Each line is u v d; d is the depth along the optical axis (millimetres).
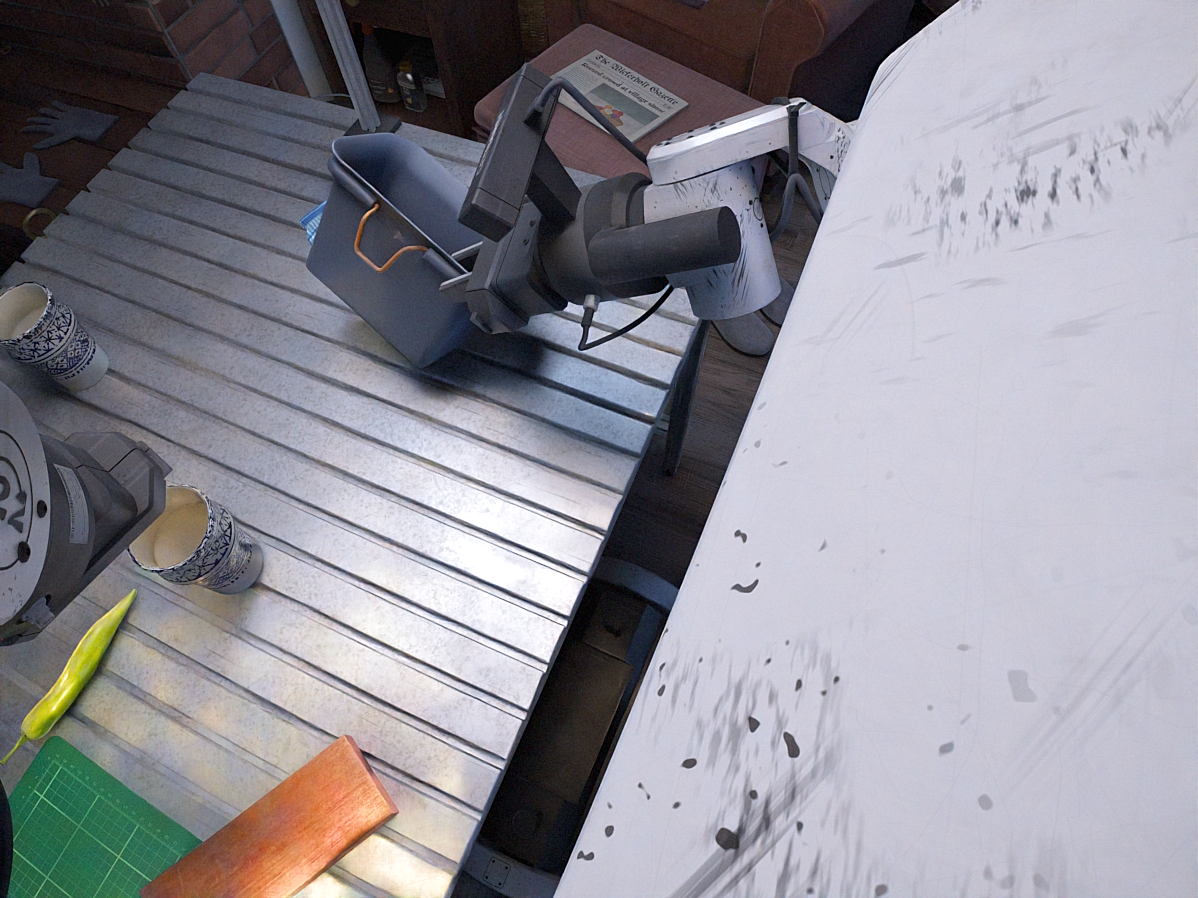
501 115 438
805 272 97
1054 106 75
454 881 557
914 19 2308
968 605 51
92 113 1460
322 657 628
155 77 1503
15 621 231
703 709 64
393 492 702
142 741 594
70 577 254
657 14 1607
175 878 525
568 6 1742
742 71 1565
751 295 454
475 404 744
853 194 98
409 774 584
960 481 58
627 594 1297
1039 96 79
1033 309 62
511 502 706
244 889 523
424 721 604
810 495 70
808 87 1594
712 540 78
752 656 64
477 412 740
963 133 86
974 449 58
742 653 65
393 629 639
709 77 1635
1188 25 65
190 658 628
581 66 1561
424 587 656
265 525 686
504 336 782
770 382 87
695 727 64
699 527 1492
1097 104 70
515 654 639
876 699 52
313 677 621
